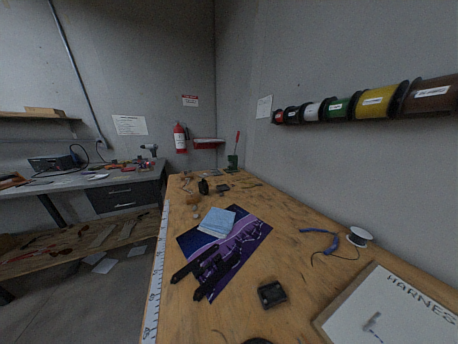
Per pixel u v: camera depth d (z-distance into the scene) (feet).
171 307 0.744
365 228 1.250
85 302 2.767
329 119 1.291
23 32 2.778
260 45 2.279
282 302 0.767
